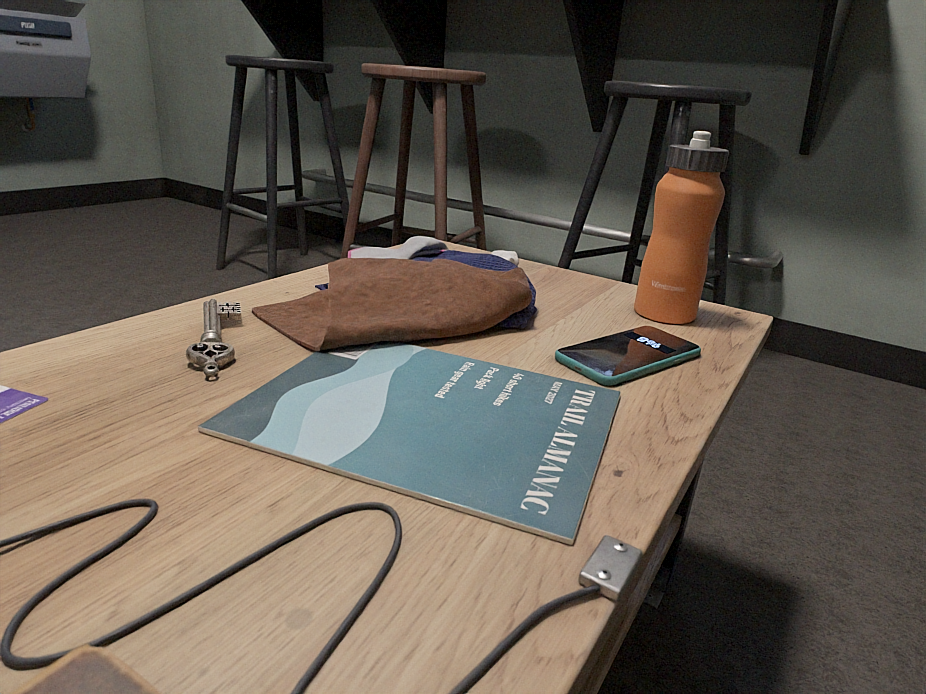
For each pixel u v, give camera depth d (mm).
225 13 2639
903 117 1506
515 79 2018
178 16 2804
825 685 781
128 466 400
